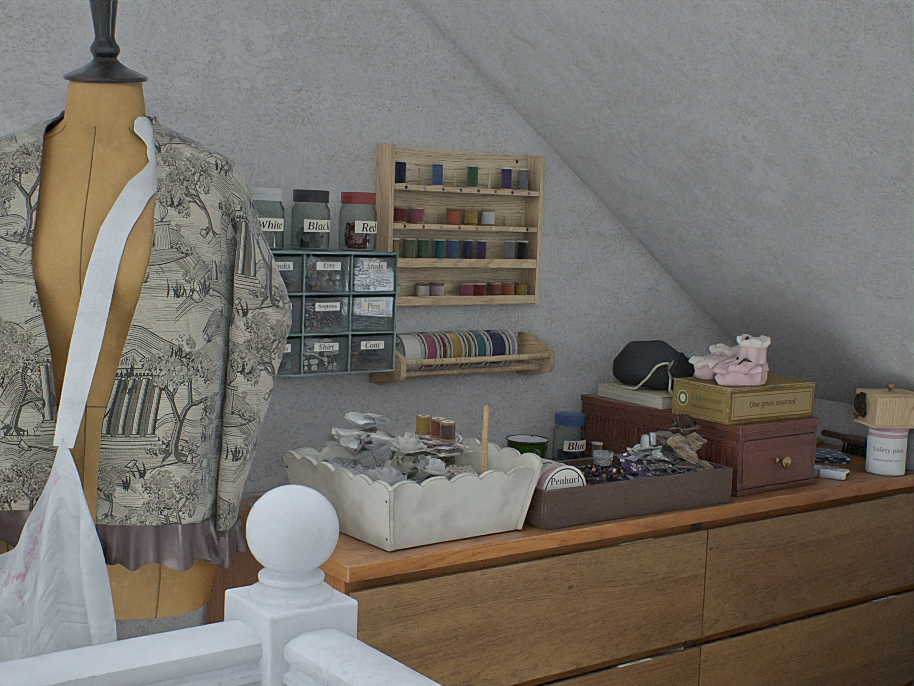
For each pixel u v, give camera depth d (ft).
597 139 8.446
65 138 5.920
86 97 5.924
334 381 8.044
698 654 7.866
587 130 8.408
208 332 5.922
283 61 7.584
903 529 9.071
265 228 7.247
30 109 6.718
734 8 6.441
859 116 6.694
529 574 6.939
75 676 3.285
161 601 6.061
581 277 9.223
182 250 5.853
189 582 6.130
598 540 7.398
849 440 9.751
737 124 7.384
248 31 7.426
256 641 3.600
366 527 6.586
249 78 7.462
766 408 8.281
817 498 8.402
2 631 5.809
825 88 6.633
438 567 6.702
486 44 8.100
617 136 8.266
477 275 8.619
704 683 7.930
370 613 6.322
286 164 7.671
